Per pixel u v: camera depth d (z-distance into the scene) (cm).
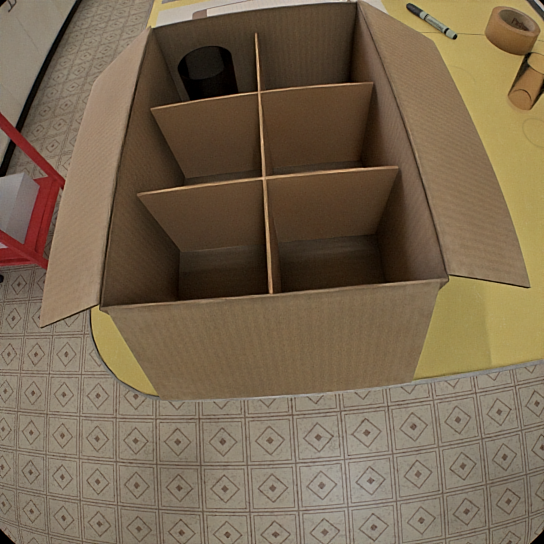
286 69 45.6
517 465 92.7
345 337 26.9
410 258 30.8
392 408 104.7
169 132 40.0
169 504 99.7
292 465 101.5
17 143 103.4
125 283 29.3
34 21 161.1
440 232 24.1
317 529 93.5
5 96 145.8
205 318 25.4
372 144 40.2
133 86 33.0
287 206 36.0
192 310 24.9
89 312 43.5
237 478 101.4
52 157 157.8
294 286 41.8
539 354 36.2
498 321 38.2
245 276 42.9
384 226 39.1
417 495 94.0
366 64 37.0
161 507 99.4
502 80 52.0
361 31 36.5
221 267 43.6
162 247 39.0
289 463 101.8
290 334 26.6
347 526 93.0
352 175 31.4
